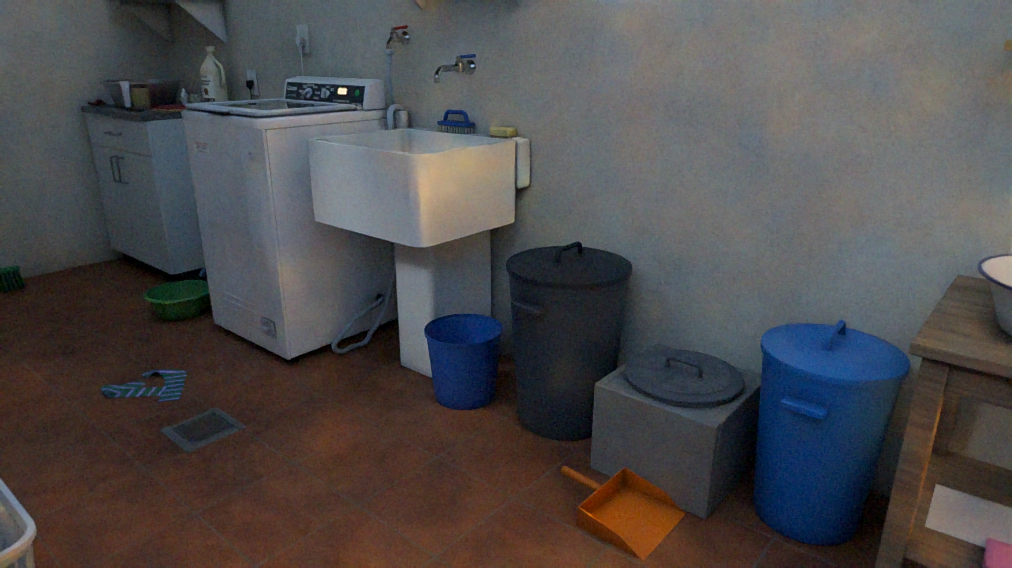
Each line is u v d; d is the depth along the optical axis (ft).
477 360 7.303
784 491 5.465
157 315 10.105
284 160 7.882
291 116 7.854
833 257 5.878
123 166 11.383
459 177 6.913
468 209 7.121
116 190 11.849
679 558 5.353
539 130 7.591
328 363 8.660
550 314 6.424
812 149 5.770
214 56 11.718
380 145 8.329
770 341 5.445
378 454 6.720
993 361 3.781
